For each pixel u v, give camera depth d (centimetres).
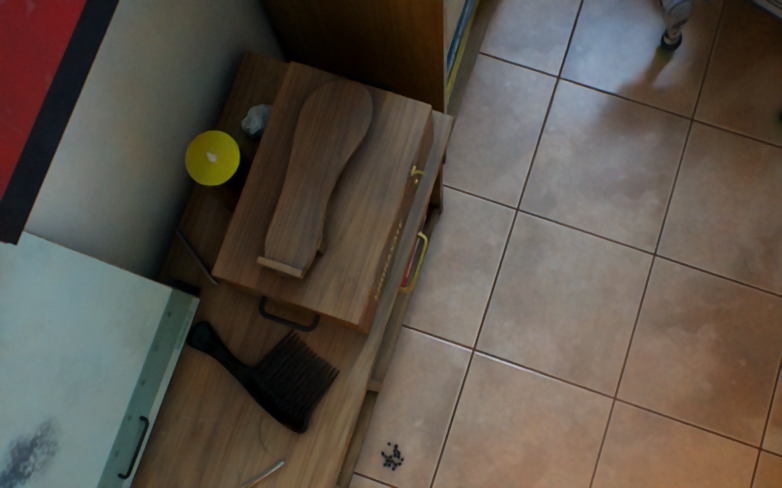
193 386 94.3
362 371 94.2
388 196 85.8
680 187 143.8
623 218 142.9
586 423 136.6
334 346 94.8
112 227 84.3
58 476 79.3
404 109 87.5
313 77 88.4
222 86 101.5
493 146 145.9
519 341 139.4
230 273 84.7
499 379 138.3
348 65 114.0
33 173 55.6
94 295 77.4
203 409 93.8
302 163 81.2
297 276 78.1
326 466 92.3
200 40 91.2
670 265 141.2
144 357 87.9
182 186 98.8
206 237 97.5
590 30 149.6
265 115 95.7
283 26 108.2
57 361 74.8
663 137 145.5
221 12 94.4
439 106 117.5
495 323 140.1
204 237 97.5
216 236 97.5
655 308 139.9
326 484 91.9
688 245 141.8
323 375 93.6
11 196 53.8
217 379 94.4
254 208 85.9
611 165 144.8
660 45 148.7
